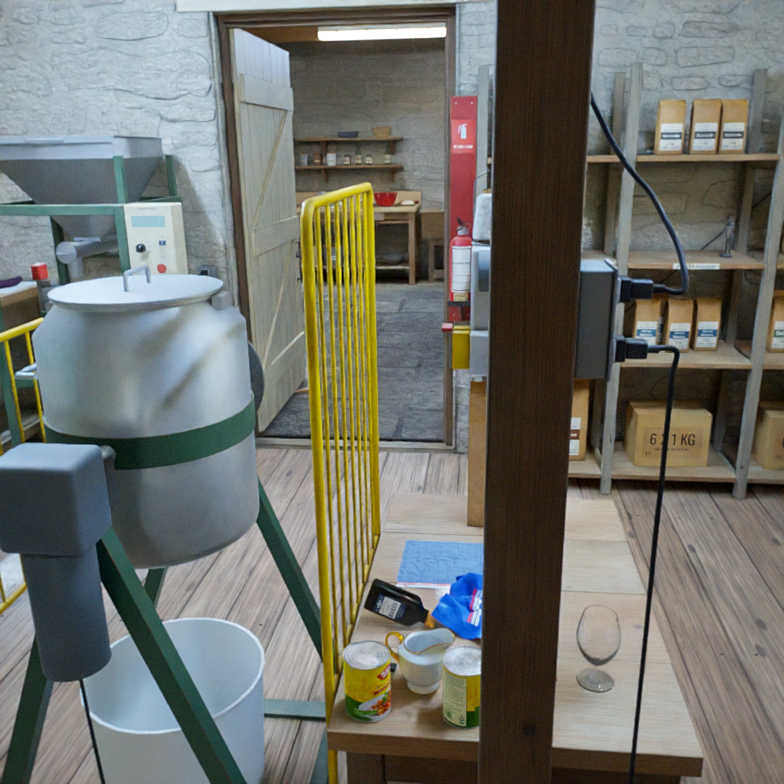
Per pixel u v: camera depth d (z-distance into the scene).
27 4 3.503
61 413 1.385
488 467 0.925
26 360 4.049
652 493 3.447
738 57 3.251
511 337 0.873
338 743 1.211
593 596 1.558
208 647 1.960
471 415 1.764
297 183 9.320
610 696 1.273
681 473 3.406
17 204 3.387
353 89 8.920
